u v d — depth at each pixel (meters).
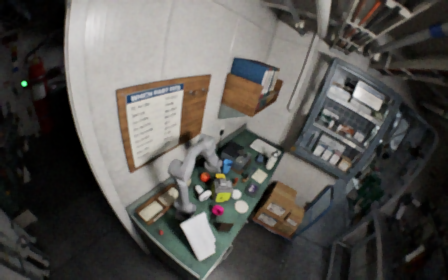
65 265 0.590
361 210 1.906
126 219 0.706
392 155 2.148
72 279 0.522
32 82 1.114
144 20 0.367
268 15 1.002
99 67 0.329
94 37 0.266
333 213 2.111
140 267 1.011
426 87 0.608
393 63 0.520
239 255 1.402
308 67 1.210
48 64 1.442
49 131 1.754
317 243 1.622
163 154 0.779
